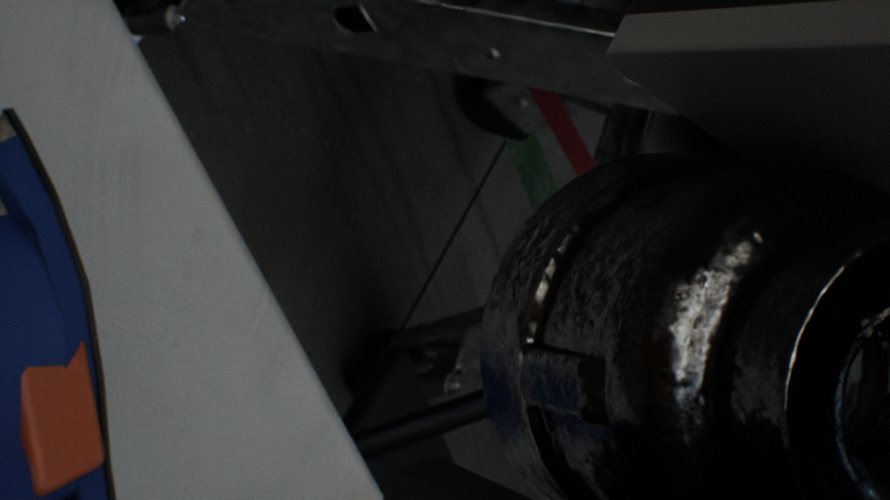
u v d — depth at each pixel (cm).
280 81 192.2
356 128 205.3
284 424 65.1
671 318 10.8
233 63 184.9
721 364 10.6
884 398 11.6
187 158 60.3
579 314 11.6
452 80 224.8
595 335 11.4
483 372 12.8
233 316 62.5
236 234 62.9
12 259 47.4
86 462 49.9
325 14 154.7
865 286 10.0
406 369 129.2
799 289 10.1
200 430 60.8
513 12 148.2
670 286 10.9
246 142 186.8
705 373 10.7
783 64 10.6
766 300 10.3
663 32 11.6
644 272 11.1
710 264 10.9
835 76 10.3
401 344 201.4
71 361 49.4
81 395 49.7
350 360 203.7
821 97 10.8
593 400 11.2
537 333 12.1
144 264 58.3
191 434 60.3
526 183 242.0
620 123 198.8
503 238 236.2
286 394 65.2
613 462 11.3
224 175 183.4
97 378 50.7
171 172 59.6
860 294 10.0
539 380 11.9
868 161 11.6
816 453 9.9
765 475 10.2
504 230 236.5
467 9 148.8
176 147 59.8
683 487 10.9
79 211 55.6
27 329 47.5
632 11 12.1
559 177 250.9
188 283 60.3
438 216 221.4
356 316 204.9
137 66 58.1
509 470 237.0
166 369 59.2
